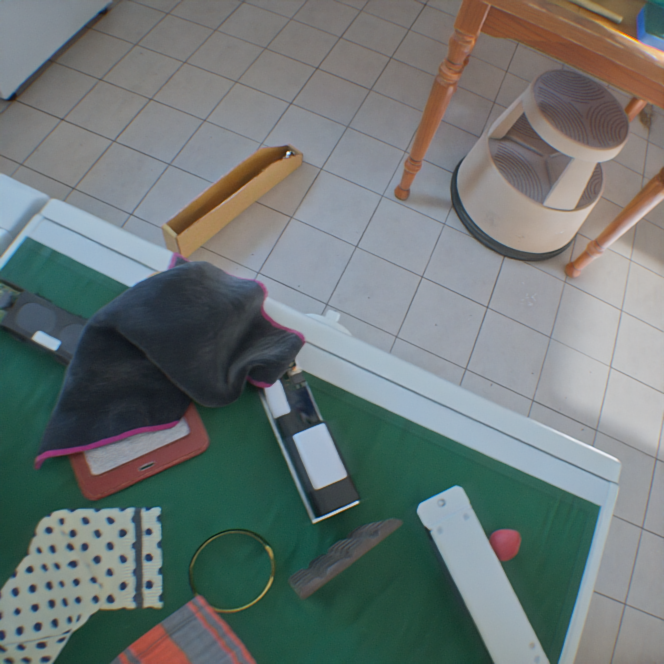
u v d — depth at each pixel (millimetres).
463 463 438
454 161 1685
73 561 353
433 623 384
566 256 1597
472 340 1440
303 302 1418
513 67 1926
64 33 1607
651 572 1247
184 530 389
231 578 380
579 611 400
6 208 476
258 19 1846
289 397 417
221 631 362
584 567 414
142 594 365
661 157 1854
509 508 427
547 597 401
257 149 1600
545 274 1559
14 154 1488
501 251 1540
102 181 1487
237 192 1389
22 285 447
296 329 468
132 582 367
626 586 1226
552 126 1209
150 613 362
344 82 1764
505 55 1949
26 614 347
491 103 1823
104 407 409
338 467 398
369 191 1590
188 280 404
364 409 445
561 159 1448
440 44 1918
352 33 1876
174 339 388
